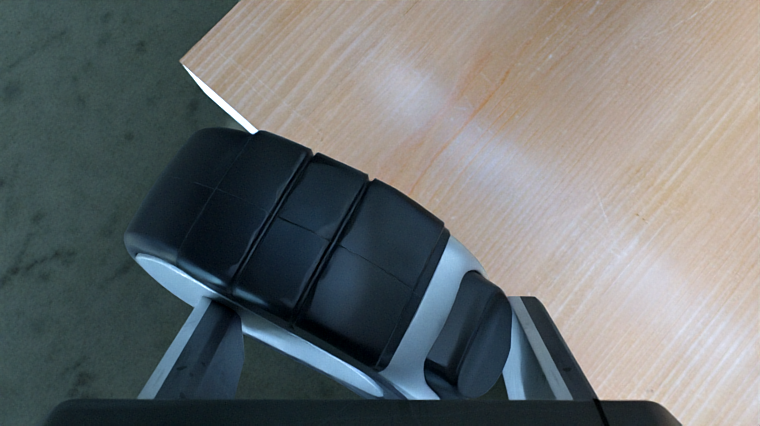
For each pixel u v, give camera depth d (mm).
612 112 274
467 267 148
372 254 133
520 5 288
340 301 129
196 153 147
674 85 275
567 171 269
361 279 131
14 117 1110
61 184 1077
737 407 244
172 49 1126
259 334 177
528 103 277
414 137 276
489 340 150
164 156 1080
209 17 1137
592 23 284
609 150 270
